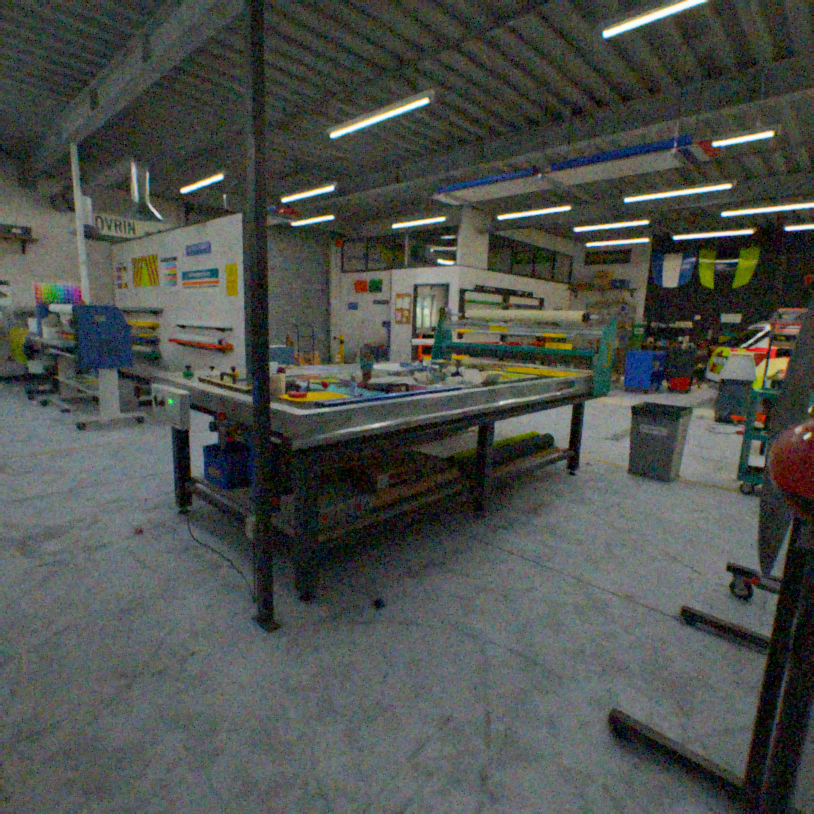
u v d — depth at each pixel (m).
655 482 4.113
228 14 3.503
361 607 2.180
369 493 2.917
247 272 5.965
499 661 1.863
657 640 2.023
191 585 2.308
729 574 2.596
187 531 2.877
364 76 5.074
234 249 6.077
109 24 4.313
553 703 1.666
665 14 3.152
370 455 3.756
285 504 2.493
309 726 1.536
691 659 1.914
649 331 13.140
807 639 0.713
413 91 5.272
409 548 2.762
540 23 4.014
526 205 10.173
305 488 2.094
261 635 1.965
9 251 8.184
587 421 6.669
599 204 9.531
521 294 12.422
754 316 11.517
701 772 1.383
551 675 1.799
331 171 8.175
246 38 1.637
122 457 4.280
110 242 9.230
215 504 2.768
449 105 5.679
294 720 1.557
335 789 1.334
